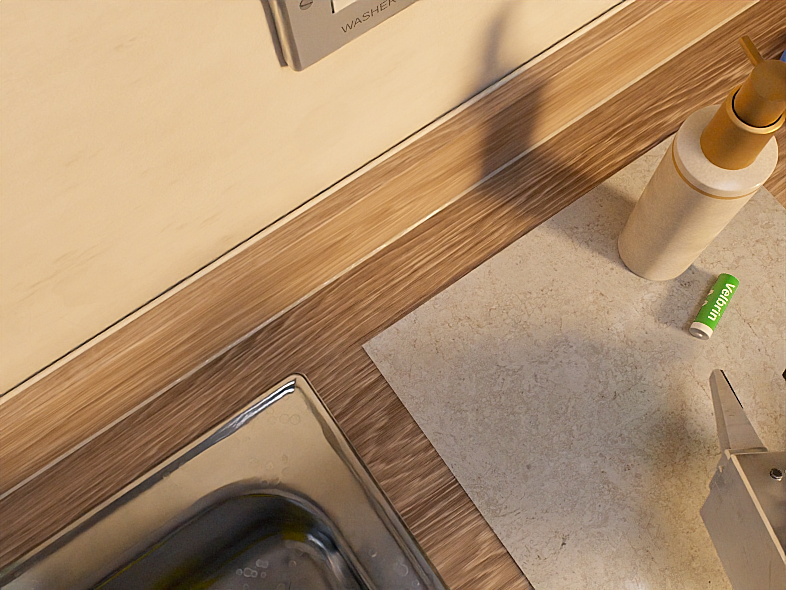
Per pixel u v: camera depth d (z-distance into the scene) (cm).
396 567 50.8
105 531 52.2
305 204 49.4
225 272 48.3
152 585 58.6
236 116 38.2
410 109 48.2
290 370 55.5
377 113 46.1
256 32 34.1
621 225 57.9
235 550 64.2
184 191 40.7
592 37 52.9
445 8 41.5
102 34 29.2
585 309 55.9
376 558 51.0
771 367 54.1
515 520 51.4
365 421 54.1
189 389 55.3
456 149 52.1
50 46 28.2
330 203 49.6
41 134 31.4
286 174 45.5
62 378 46.5
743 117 39.3
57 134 31.9
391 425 53.9
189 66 33.3
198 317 49.2
